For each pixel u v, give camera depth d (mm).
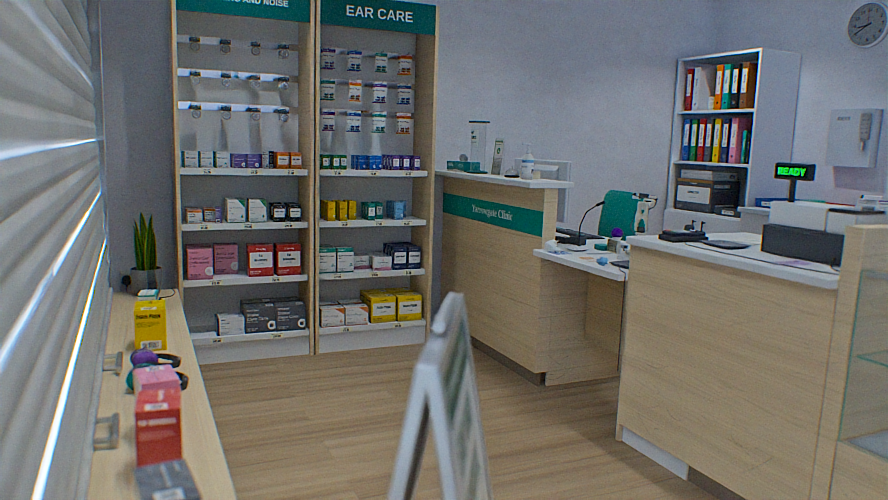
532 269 3554
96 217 2760
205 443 1798
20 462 881
